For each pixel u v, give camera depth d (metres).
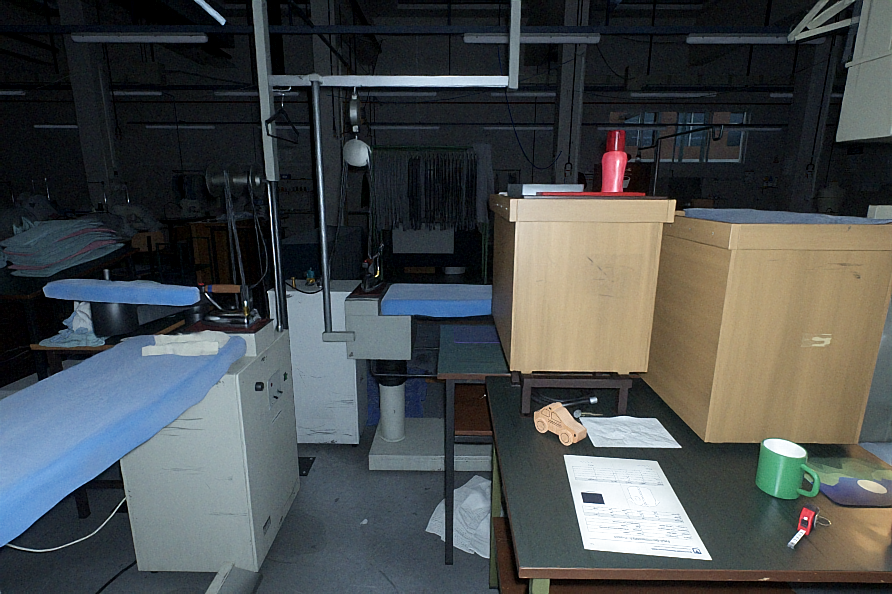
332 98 6.872
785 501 0.955
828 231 1.002
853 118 1.858
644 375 1.489
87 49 6.879
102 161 7.235
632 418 1.287
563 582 1.360
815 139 6.985
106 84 7.250
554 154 7.285
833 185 7.258
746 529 0.877
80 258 2.838
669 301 1.323
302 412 2.548
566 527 0.880
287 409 2.030
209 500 1.661
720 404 1.114
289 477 2.061
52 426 1.036
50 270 2.615
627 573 0.788
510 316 1.263
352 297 2.229
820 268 1.038
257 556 1.722
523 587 1.342
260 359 1.737
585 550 0.825
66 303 5.056
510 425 1.252
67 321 1.880
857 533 0.868
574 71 6.809
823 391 1.103
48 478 0.887
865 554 0.819
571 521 0.896
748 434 1.130
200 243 5.579
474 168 5.761
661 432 1.219
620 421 1.274
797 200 7.255
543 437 1.193
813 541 0.848
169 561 1.721
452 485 1.728
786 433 1.129
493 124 10.661
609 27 5.373
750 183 11.051
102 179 7.296
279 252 2.168
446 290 2.388
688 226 1.184
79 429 1.024
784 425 1.124
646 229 1.176
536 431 1.222
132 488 1.654
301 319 2.430
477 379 1.635
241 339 1.638
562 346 1.248
